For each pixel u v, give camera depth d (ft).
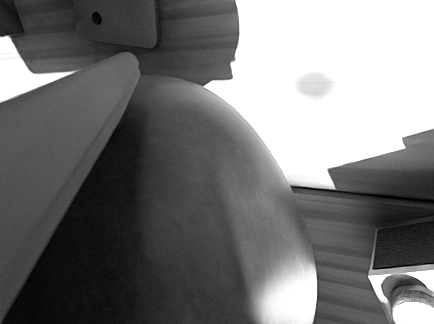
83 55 0.527
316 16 0.372
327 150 0.427
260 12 0.395
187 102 0.168
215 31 0.426
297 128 0.431
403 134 0.383
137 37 0.465
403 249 0.371
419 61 0.350
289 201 0.192
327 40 0.377
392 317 0.344
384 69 0.366
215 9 0.415
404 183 0.404
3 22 0.529
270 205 0.165
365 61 0.370
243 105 0.449
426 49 0.343
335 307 0.519
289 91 0.417
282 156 0.455
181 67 0.465
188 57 0.455
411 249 0.365
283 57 0.404
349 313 0.512
